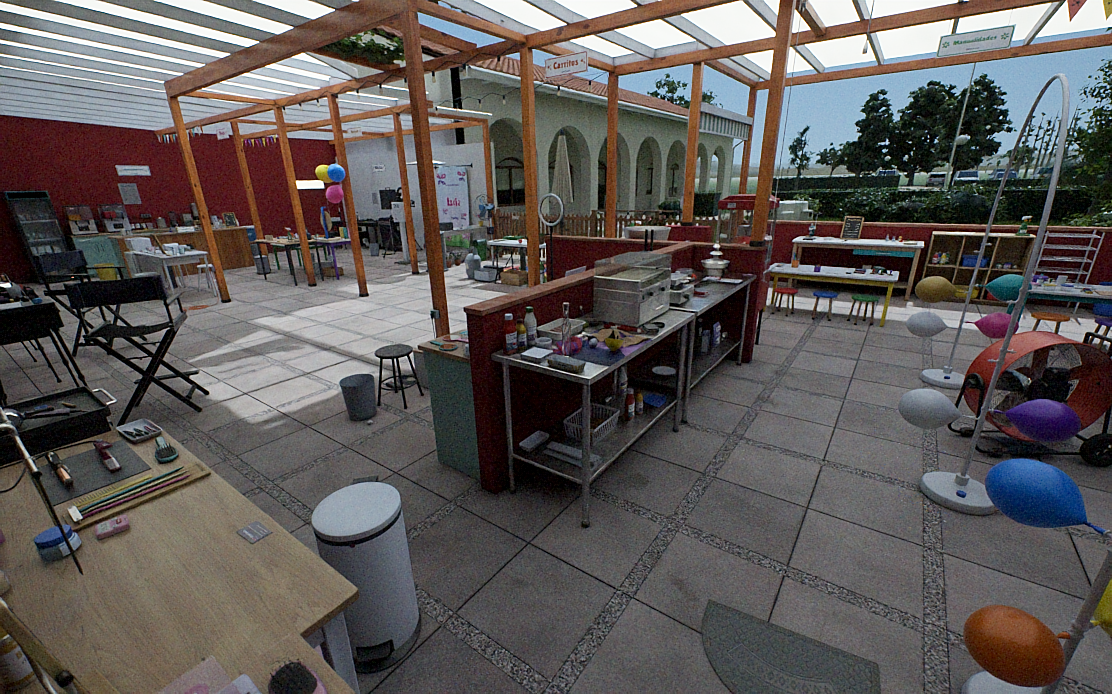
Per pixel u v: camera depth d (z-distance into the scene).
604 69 5.877
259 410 3.852
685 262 4.432
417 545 2.356
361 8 3.889
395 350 3.796
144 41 5.229
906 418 2.584
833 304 6.511
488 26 4.261
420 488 2.799
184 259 7.644
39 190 9.738
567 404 3.177
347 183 7.172
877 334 5.248
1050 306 6.123
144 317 6.856
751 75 7.111
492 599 2.038
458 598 2.047
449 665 1.763
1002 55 5.691
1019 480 1.409
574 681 1.695
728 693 1.639
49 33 5.025
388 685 1.698
